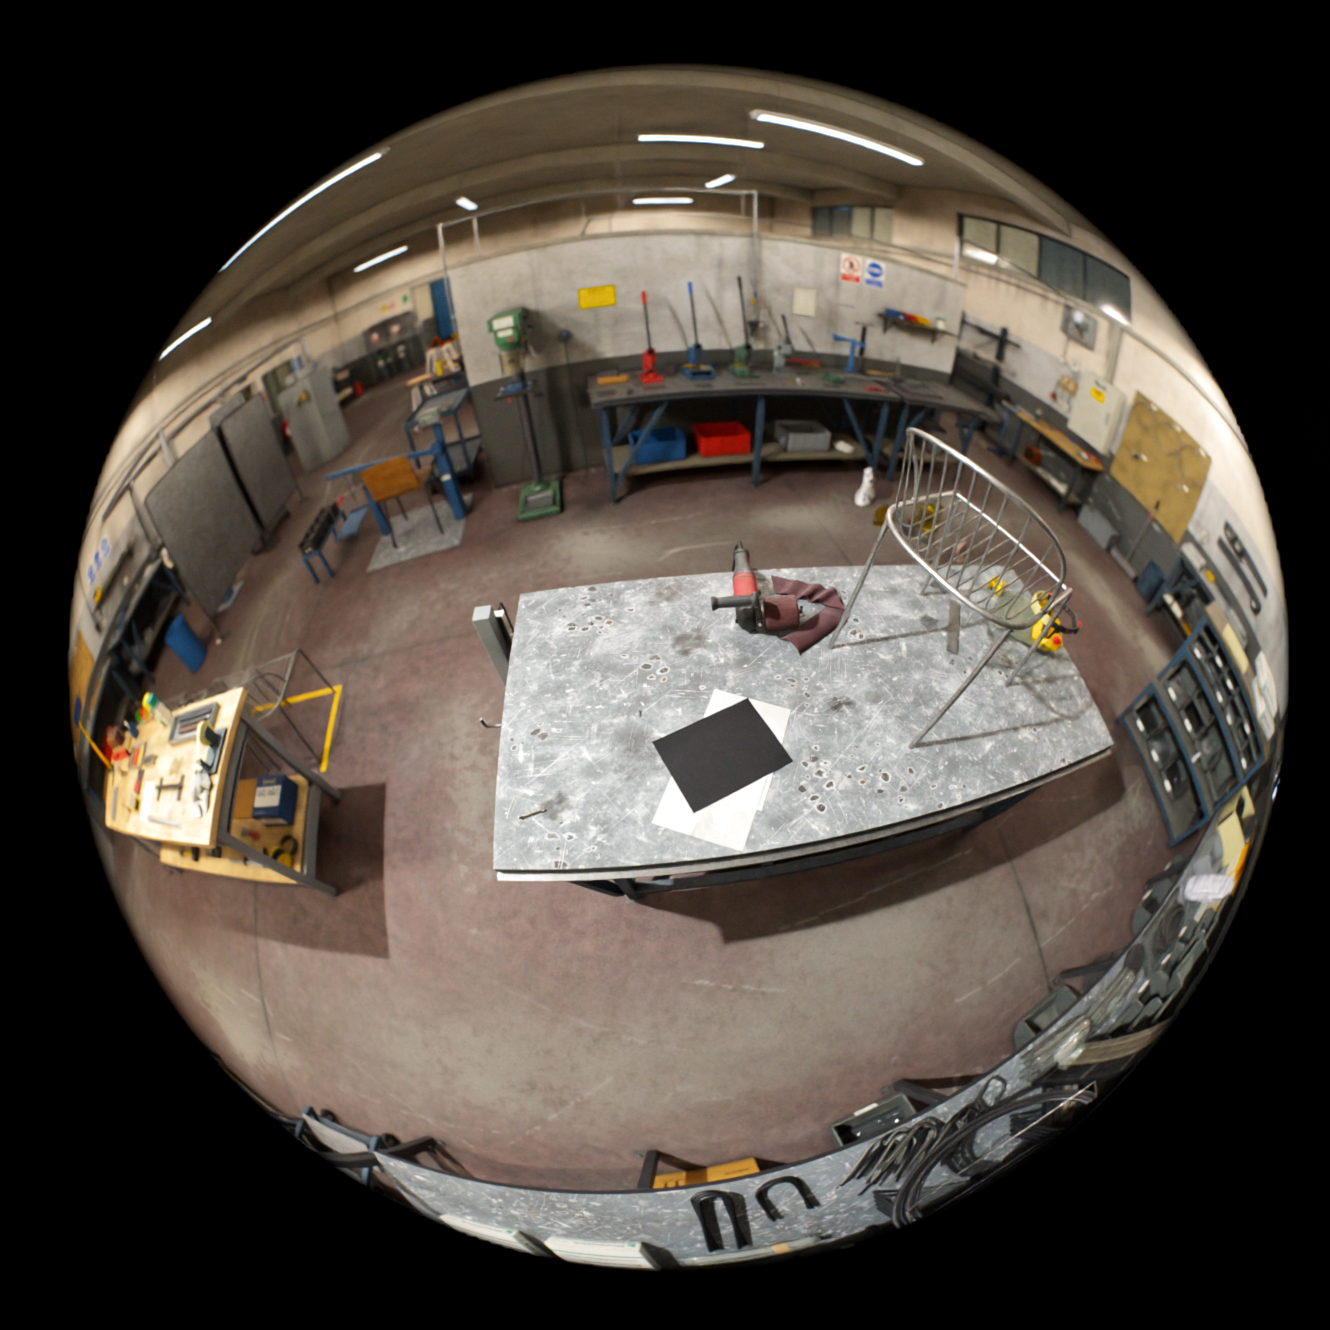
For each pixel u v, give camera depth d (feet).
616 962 4.783
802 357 10.137
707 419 11.385
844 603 4.731
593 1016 4.305
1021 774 3.383
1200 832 4.165
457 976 4.484
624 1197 1.786
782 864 5.004
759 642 4.414
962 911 4.820
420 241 18.423
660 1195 1.827
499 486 11.533
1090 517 10.549
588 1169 2.714
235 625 8.911
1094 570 9.569
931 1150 1.586
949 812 3.349
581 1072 3.778
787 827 3.301
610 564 9.184
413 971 4.426
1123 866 4.527
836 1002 4.298
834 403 11.459
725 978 4.633
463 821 5.920
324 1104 2.303
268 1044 2.681
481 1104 3.254
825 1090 3.484
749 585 4.513
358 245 12.846
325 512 9.409
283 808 4.684
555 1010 4.326
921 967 4.422
